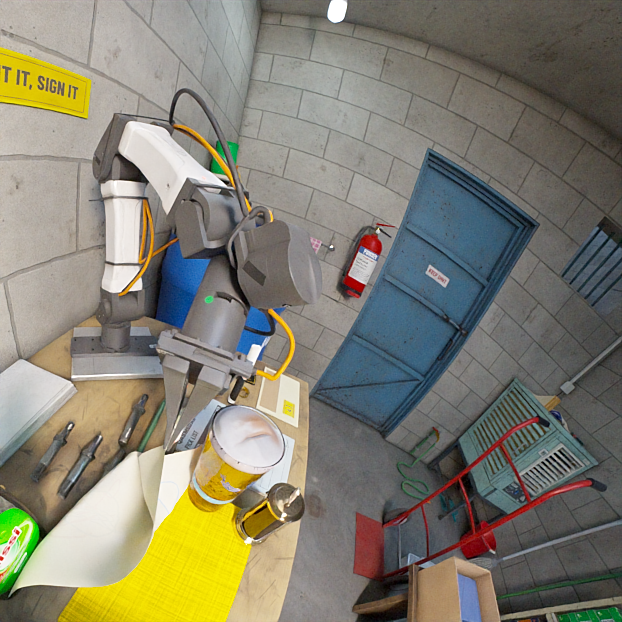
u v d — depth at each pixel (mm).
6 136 233
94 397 480
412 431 1505
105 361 538
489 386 890
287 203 1171
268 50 525
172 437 263
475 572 390
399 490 1341
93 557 240
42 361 537
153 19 198
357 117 593
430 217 741
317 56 440
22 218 357
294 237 154
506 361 725
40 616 226
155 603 254
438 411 1279
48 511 321
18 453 376
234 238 190
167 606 252
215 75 498
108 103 324
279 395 547
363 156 735
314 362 1718
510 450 653
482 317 758
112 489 319
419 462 1551
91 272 610
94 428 430
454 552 917
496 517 777
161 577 277
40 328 541
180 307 810
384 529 1130
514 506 635
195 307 231
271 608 251
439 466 1367
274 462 238
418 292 1061
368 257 1000
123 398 487
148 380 531
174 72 371
